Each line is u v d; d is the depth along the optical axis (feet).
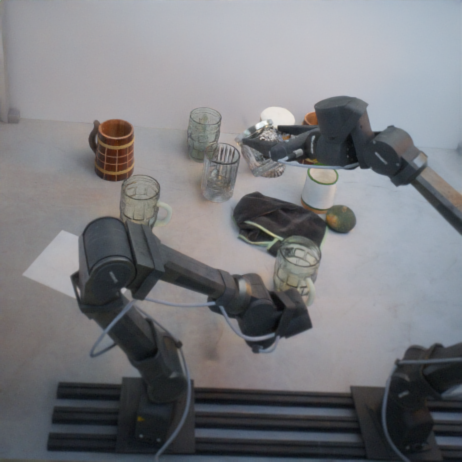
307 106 5.832
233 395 3.531
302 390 3.678
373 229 4.984
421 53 5.590
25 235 4.513
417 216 5.186
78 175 5.164
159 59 5.533
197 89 5.700
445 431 3.493
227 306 2.996
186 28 5.391
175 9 5.299
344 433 3.471
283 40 5.480
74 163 5.296
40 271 4.237
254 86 5.704
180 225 4.780
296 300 3.180
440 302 4.392
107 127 5.183
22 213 4.705
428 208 5.294
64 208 4.803
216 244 4.646
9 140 5.475
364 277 4.520
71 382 3.492
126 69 5.572
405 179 2.827
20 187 4.957
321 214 5.074
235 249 4.623
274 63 5.591
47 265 4.289
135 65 5.555
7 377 3.545
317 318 4.151
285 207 4.934
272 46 5.505
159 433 3.156
